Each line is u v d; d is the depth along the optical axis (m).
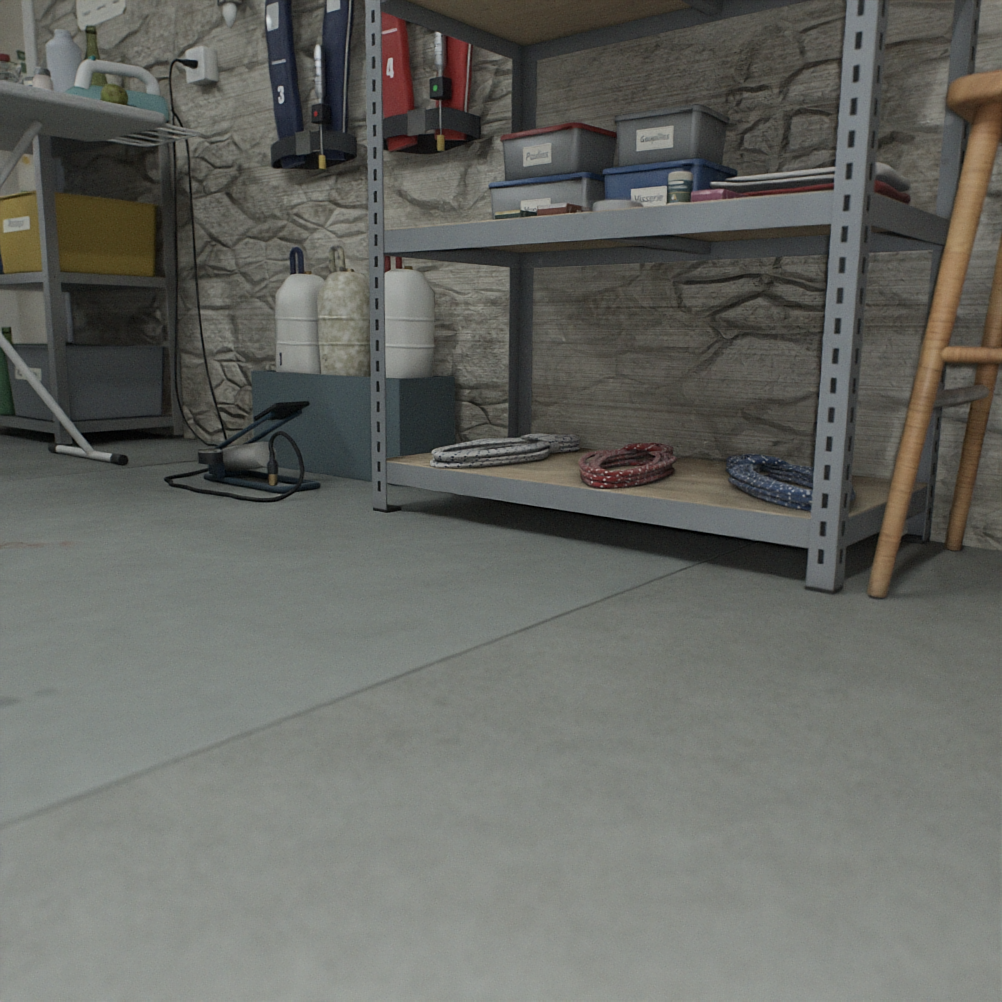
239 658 0.988
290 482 2.120
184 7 2.722
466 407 2.230
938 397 1.223
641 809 0.682
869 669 0.975
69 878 0.589
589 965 0.513
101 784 0.711
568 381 2.032
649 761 0.759
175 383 2.794
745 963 0.516
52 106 2.179
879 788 0.717
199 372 2.917
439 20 1.790
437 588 1.267
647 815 0.673
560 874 0.599
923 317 1.558
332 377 2.202
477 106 2.091
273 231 2.599
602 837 0.643
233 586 1.266
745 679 0.943
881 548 1.227
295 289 2.300
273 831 0.646
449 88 2.031
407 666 0.969
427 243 1.638
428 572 1.351
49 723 0.820
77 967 0.507
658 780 0.727
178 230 2.888
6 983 0.494
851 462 1.247
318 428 2.259
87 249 2.743
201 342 2.889
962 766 0.756
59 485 2.070
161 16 2.799
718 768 0.748
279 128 2.419
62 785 0.709
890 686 0.928
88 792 0.701
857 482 1.576
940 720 0.846
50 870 0.597
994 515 1.529
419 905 0.565
